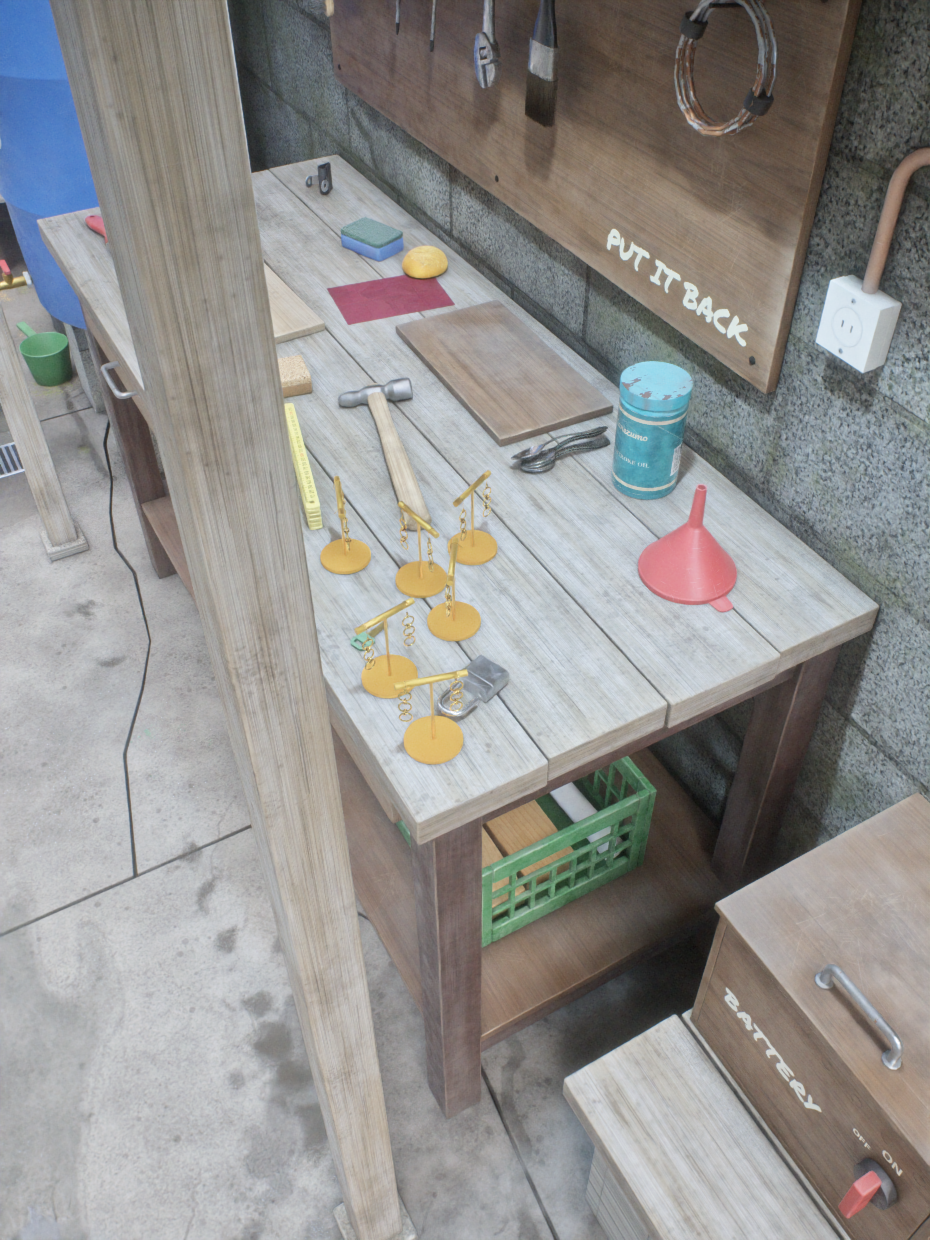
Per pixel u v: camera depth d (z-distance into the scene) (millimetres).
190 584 2165
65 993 1780
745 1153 1203
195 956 1827
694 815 1770
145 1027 1739
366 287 1791
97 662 2311
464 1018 1440
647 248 1374
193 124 465
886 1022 1001
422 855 1190
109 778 2093
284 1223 1535
